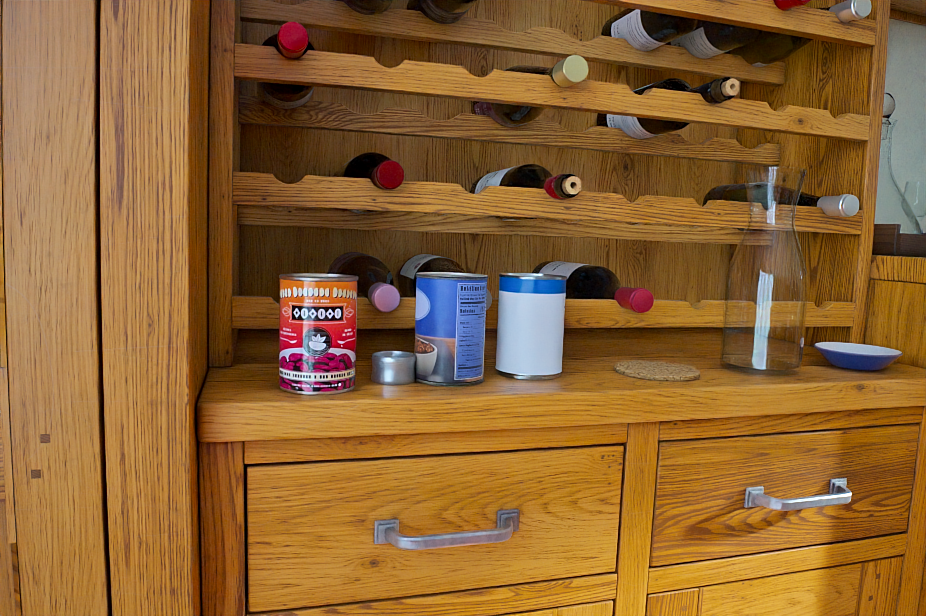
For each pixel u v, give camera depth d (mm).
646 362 862
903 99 1492
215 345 758
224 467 636
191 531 576
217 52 725
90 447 545
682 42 1089
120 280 538
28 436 531
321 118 940
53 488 540
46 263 522
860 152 998
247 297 762
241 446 638
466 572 718
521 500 727
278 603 664
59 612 551
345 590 682
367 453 674
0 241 513
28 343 524
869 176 992
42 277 522
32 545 540
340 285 651
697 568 804
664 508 780
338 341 656
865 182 991
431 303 708
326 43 1041
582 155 1181
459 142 1117
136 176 533
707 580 810
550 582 749
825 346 957
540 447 727
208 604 645
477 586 724
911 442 882
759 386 774
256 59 737
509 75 820
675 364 855
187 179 545
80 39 511
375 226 977
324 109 940
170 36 529
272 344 930
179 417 563
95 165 526
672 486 780
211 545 640
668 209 901
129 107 526
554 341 763
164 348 553
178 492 569
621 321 899
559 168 1171
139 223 538
